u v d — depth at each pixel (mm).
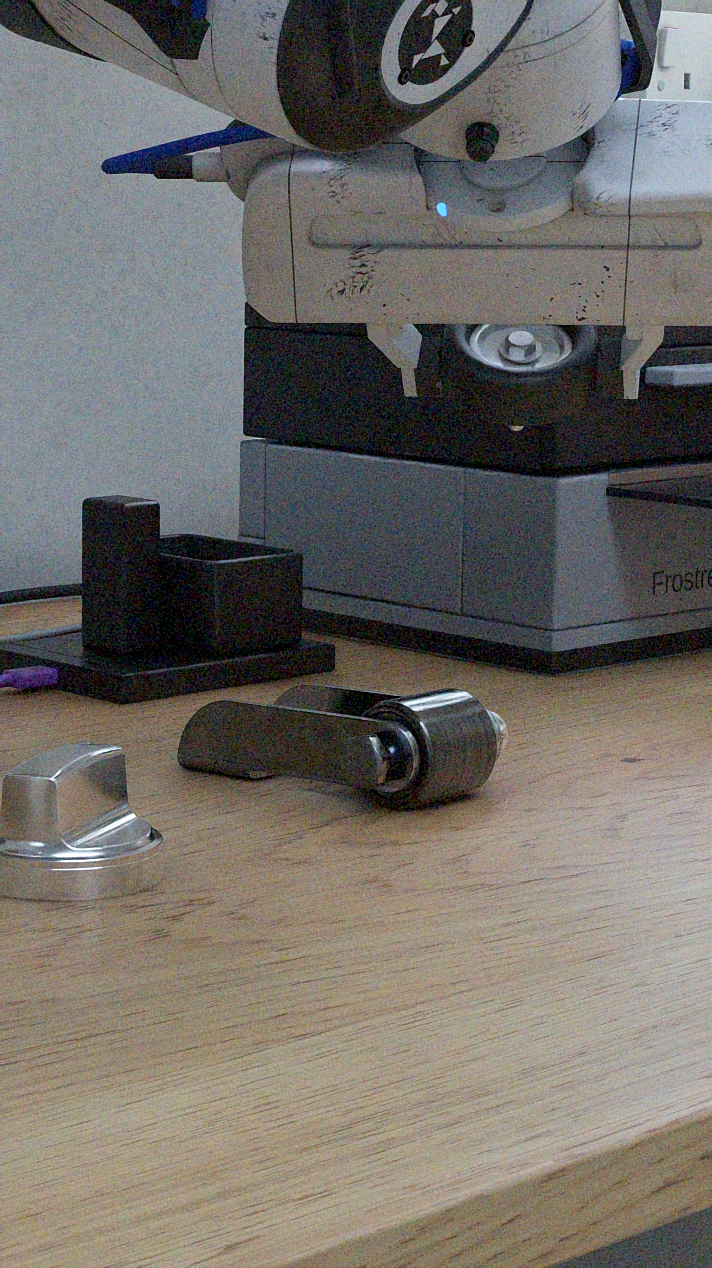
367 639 1313
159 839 883
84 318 1456
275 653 1217
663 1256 998
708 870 909
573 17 964
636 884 889
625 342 1115
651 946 820
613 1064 713
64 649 1214
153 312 1488
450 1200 620
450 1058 716
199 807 982
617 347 1118
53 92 1424
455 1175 634
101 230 1457
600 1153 653
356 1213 610
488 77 970
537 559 1235
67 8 921
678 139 1037
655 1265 1001
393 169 1043
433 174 1051
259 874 893
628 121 1046
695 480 1273
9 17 949
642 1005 763
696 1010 760
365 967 794
